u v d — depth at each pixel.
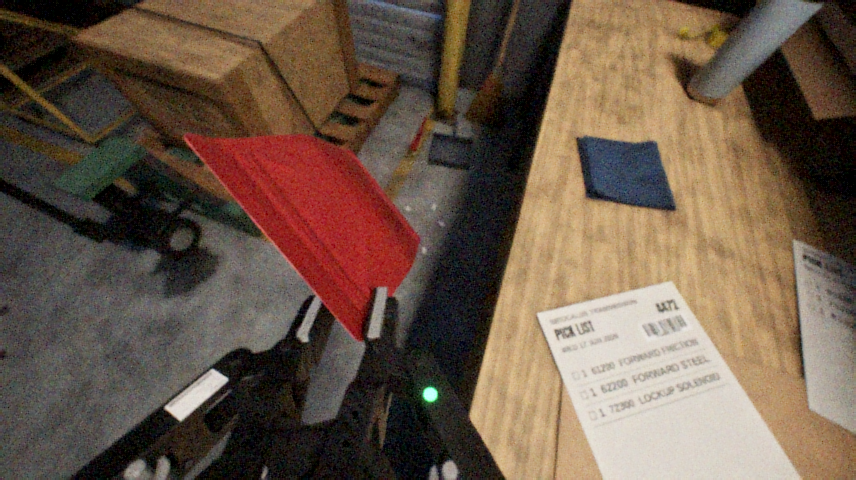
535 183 0.507
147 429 0.095
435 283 1.301
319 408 1.044
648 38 0.784
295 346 0.125
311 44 1.301
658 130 0.595
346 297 0.158
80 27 1.927
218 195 1.314
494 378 0.351
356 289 0.168
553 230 0.461
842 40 0.548
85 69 1.923
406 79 1.974
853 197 0.527
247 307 1.208
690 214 0.491
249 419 0.094
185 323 1.164
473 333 1.202
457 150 1.714
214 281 1.255
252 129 1.127
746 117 0.633
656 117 0.616
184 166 1.387
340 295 0.154
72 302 1.181
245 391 0.120
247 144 0.167
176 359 1.098
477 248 1.400
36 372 1.052
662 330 0.385
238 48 1.042
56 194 1.432
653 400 0.342
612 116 0.610
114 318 1.159
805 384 0.360
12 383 1.031
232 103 1.009
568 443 0.318
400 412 1.050
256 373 0.119
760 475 0.311
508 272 0.421
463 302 1.265
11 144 1.575
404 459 0.983
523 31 1.606
